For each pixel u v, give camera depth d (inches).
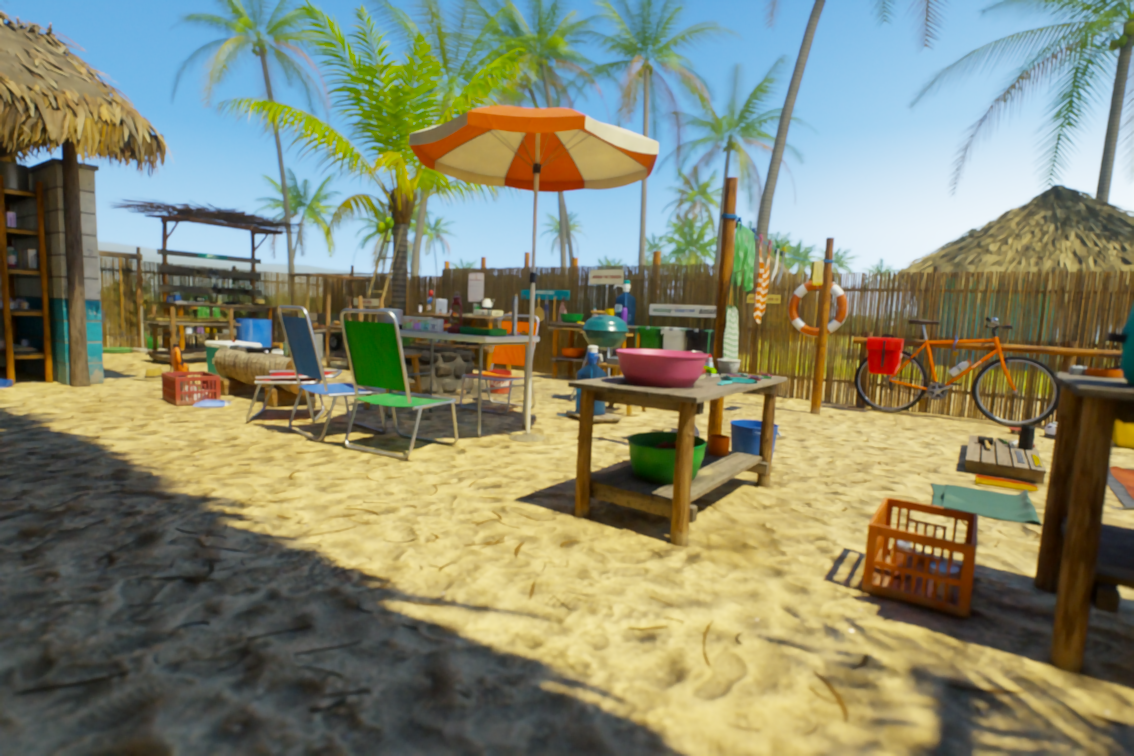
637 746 48.53
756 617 70.33
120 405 190.20
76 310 221.30
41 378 241.52
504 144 171.33
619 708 53.15
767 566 85.52
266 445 144.85
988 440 165.76
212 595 70.28
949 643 66.44
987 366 225.89
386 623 65.78
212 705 51.14
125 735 47.28
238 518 95.40
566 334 338.32
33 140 190.47
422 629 64.73
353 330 138.44
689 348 276.52
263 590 72.24
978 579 83.74
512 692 54.80
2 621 62.91
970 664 62.34
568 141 154.15
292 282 379.89
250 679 54.89
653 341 287.16
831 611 72.65
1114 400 58.58
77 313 221.55
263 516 96.76
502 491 115.85
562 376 337.46
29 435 145.04
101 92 226.43
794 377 278.54
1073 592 61.03
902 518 109.37
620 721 51.31
